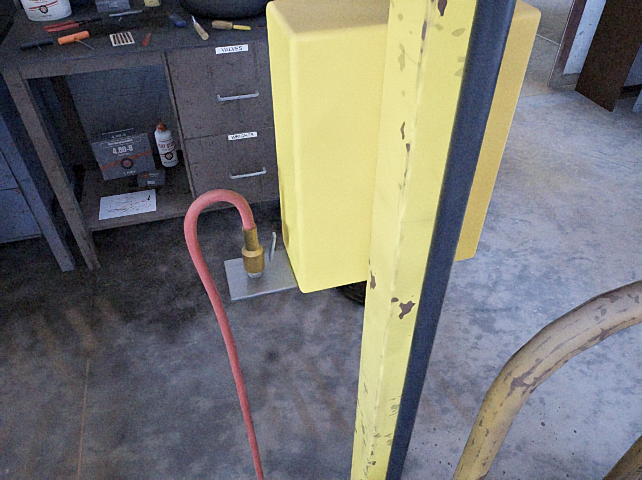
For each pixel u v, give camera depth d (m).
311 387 1.665
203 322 1.881
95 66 1.596
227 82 1.745
